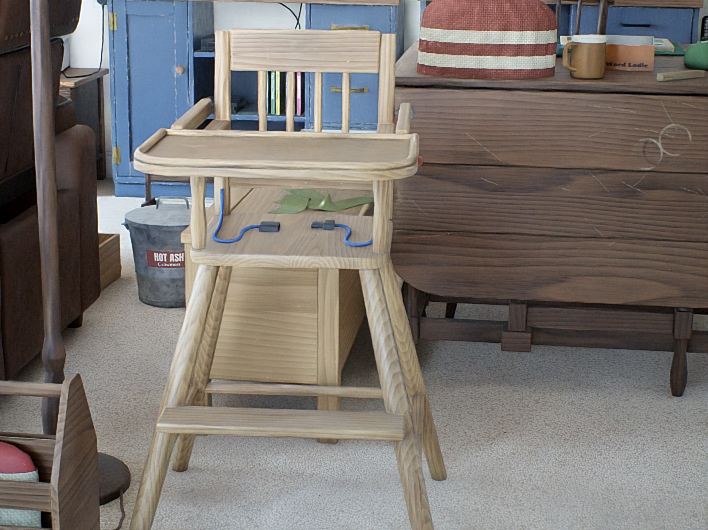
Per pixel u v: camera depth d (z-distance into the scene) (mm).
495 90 3184
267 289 2969
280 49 2525
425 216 3264
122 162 5391
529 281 3272
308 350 2992
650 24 5061
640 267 3231
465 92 3181
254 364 3015
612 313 3313
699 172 3161
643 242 3215
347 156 2121
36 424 3119
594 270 3246
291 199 3209
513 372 3503
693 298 3233
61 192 3572
